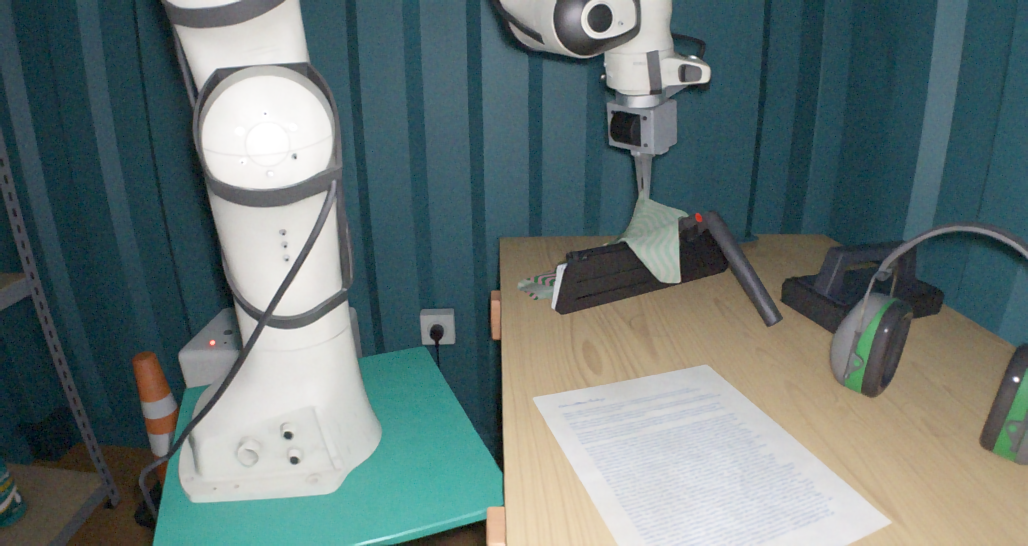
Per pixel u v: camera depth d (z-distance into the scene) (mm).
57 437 1440
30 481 1208
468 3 1160
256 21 409
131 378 1453
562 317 746
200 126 359
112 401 1525
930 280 900
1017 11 627
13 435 1390
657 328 709
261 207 379
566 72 1226
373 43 1159
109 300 1363
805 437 478
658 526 389
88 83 1157
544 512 409
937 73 817
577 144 1286
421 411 628
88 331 1436
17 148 1201
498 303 850
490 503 487
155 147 1221
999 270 701
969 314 765
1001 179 690
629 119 678
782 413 517
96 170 1234
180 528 436
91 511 1183
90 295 1395
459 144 1280
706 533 378
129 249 1333
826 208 1242
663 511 403
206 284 1352
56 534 1053
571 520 400
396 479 517
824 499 398
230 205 391
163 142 1218
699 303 782
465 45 1200
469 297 1419
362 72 1181
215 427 477
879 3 981
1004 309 691
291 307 464
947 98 817
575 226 1357
